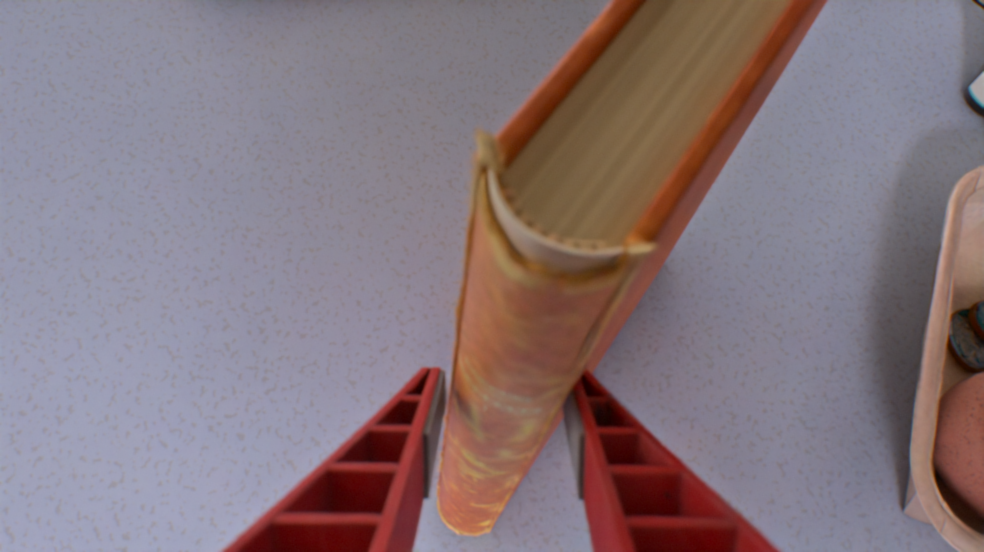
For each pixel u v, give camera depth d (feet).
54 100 1.151
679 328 1.081
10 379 0.965
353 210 1.116
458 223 1.123
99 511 0.908
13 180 1.087
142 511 0.912
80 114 1.145
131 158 1.120
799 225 1.176
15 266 1.031
